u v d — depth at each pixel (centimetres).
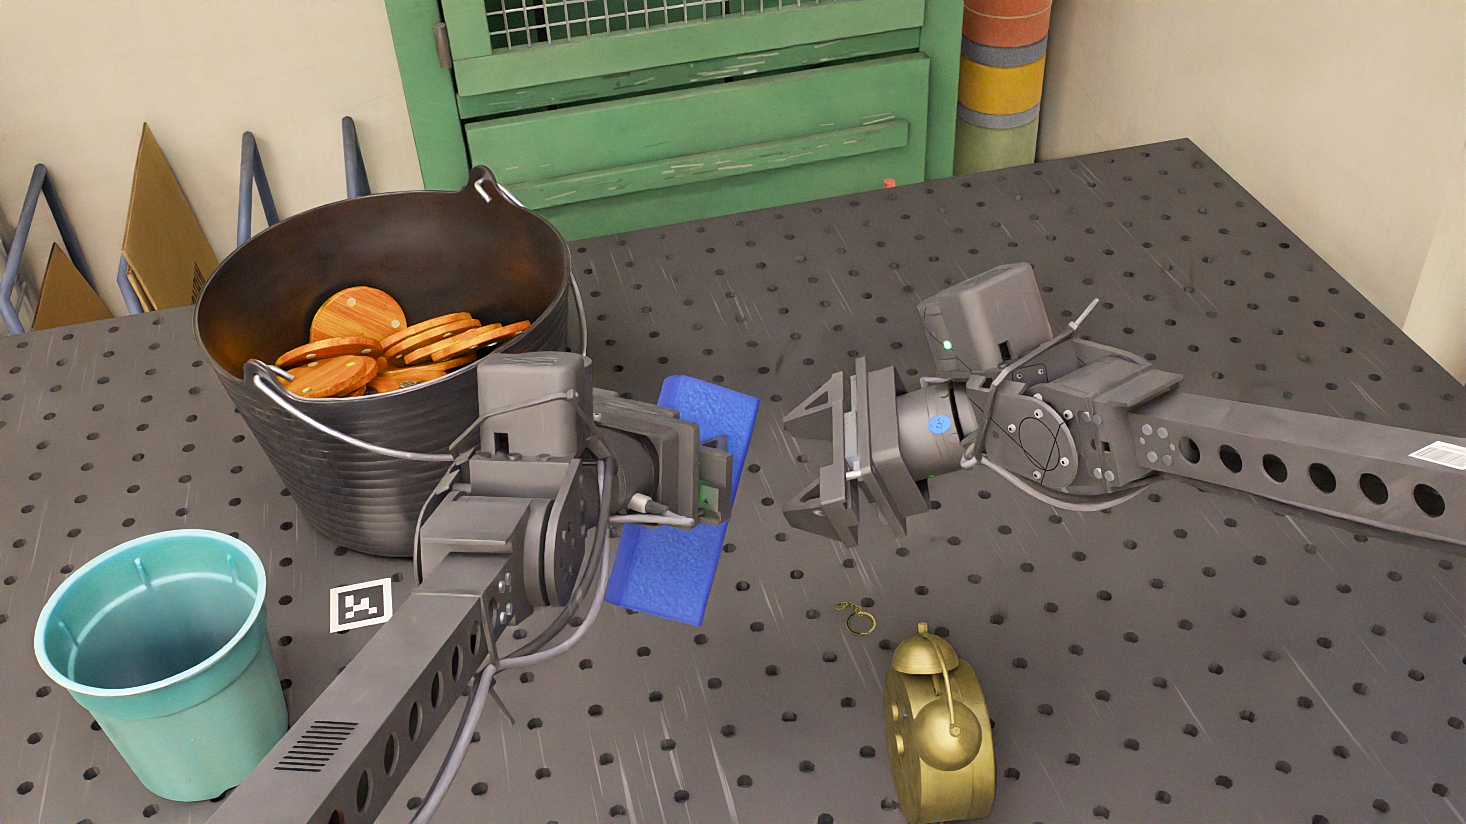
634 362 146.7
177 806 104.6
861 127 207.3
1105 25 245.7
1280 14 195.4
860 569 121.1
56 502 133.0
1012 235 163.2
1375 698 107.6
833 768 104.7
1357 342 143.8
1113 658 111.9
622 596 88.8
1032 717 107.6
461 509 69.3
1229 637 113.1
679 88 255.2
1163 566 119.7
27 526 130.4
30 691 114.3
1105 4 244.2
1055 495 81.3
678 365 145.9
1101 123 254.4
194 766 101.6
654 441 85.1
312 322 132.6
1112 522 124.3
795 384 142.4
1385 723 105.7
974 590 118.5
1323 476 66.2
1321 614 114.6
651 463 84.6
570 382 74.1
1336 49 184.9
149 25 232.7
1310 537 121.7
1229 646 112.4
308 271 131.7
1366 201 185.0
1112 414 72.4
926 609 117.0
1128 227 163.5
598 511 80.5
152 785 103.9
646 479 84.1
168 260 225.8
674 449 83.8
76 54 232.5
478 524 67.5
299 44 241.2
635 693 111.3
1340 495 62.3
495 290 136.2
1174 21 223.0
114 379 148.4
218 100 243.6
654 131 199.3
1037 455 77.0
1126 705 108.1
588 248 165.2
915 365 144.0
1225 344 144.5
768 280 157.9
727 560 122.7
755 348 147.7
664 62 193.4
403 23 182.9
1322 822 99.9
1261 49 201.4
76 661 101.4
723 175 204.9
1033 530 124.0
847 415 87.1
